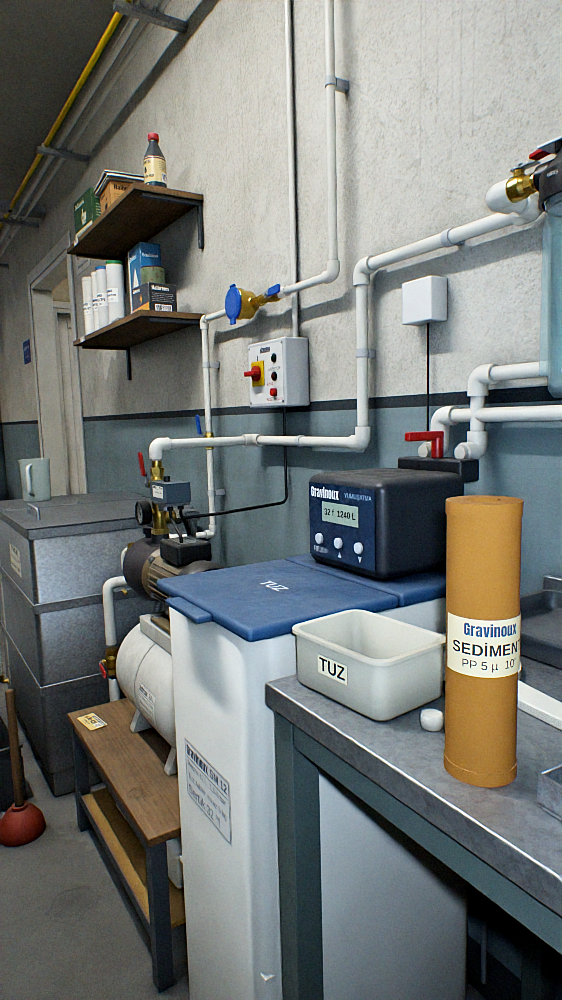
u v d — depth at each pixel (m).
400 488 0.985
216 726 0.919
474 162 1.115
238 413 1.945
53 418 4.401
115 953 1.418
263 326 1.772
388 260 1.265
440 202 1.189
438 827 0.539
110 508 2.244
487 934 1.250
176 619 1.016
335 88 1.366
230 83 1.801
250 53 1.698
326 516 1.090
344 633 0.821
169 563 1.552
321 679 0.732
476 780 0.549
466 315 1.162
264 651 0.822
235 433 1.974
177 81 2.089
